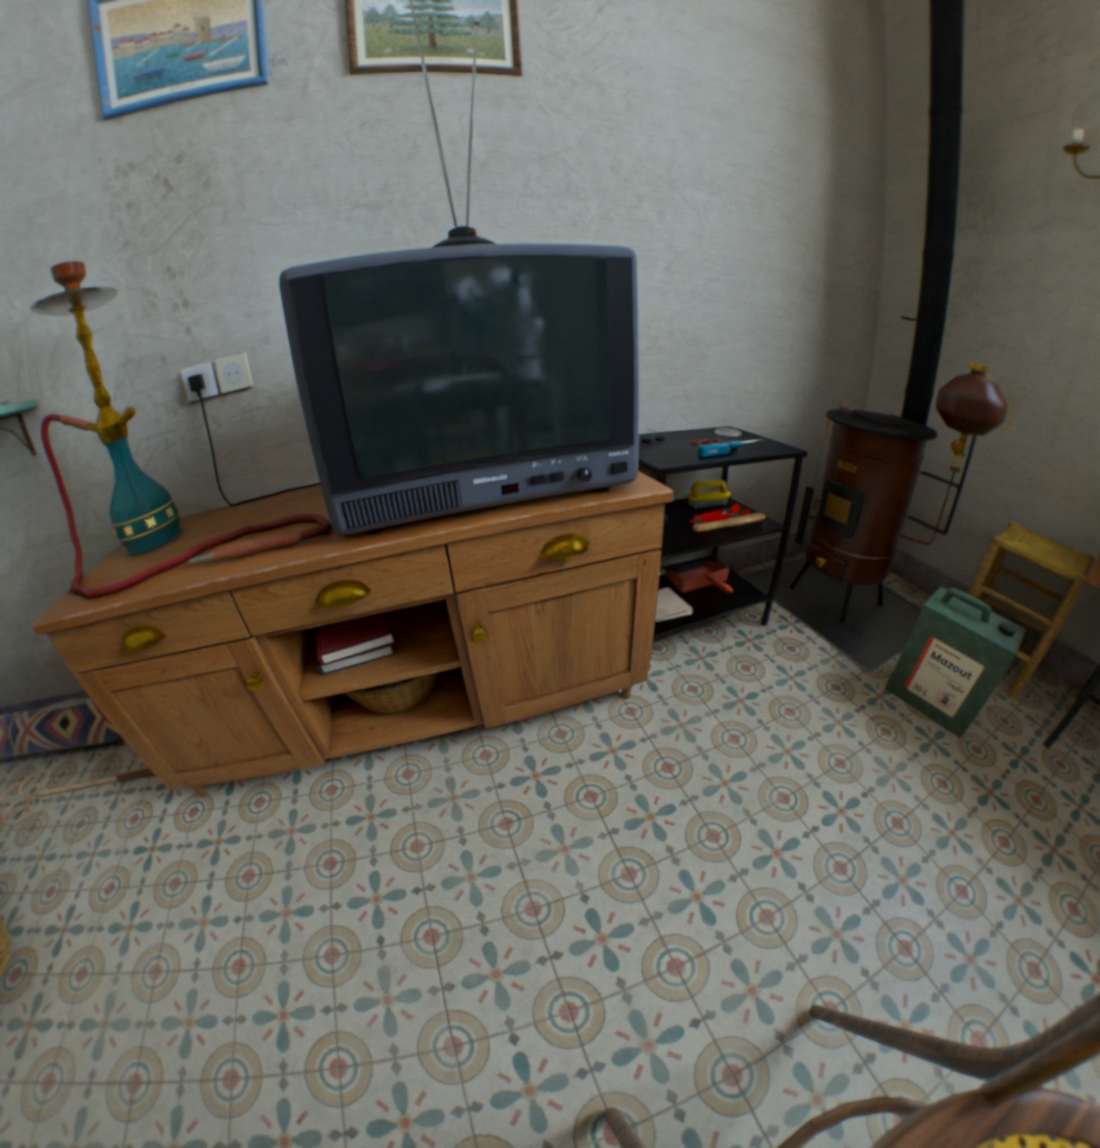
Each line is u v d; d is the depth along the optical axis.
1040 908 0.452
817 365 1.380
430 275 0.537
